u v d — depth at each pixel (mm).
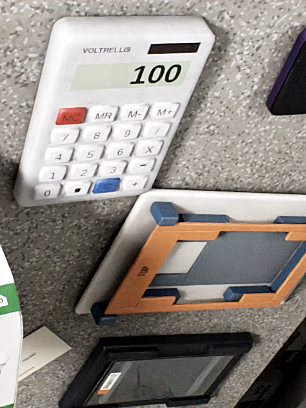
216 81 639
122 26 556
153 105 606
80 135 602
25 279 715
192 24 578
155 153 641
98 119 593
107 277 738
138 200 689
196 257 767
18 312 503
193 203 712
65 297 753
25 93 580
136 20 564
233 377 974
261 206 751
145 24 564
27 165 607
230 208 736
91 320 792
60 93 566
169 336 856
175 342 855
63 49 541
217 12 594
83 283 749
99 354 816
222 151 697
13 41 547
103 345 812
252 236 773
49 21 547
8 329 509
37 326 767
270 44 634
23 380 818
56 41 546
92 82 569
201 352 882
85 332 802
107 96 583
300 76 654
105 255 725
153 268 729
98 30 546
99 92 578
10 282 512
